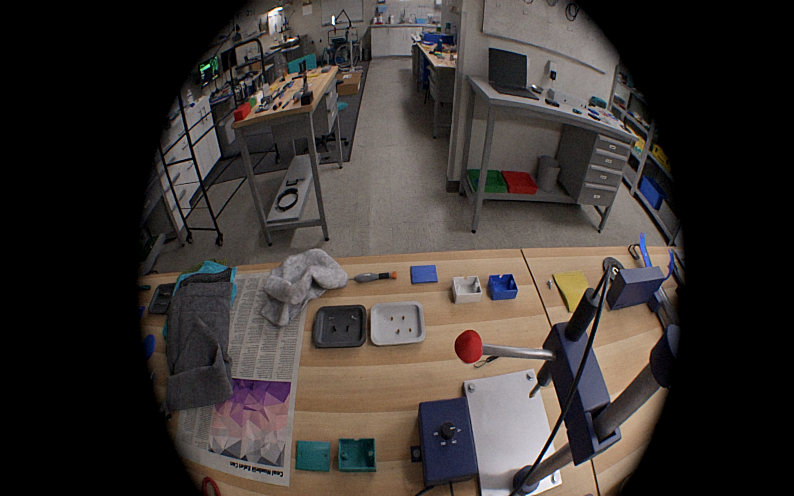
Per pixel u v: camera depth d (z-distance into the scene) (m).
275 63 4.235
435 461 0.362
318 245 2.005
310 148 1.574
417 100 4.127
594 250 0.725
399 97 4.219
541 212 2.344
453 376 0.499
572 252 0.714
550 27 1.515
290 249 1.978
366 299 0.603
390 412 0.456
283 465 0.382
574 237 2.155
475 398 0.460
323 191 2.445
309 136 1.525
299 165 2.403
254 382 0.468
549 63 1.704
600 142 1.646
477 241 2.065
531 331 0.558
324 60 6.572
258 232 2.101
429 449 0.373
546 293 0.621
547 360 0.288
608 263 0.678
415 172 2.654
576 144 1.890
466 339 0.270
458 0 3.593
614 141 1.605
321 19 5.811
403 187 2.484
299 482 0.370
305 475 0.378
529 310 0.591
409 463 0.403
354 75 4.675
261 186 2.547
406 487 0.379
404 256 0.684
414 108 3.863
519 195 2.188
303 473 0.380
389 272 0.652
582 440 0.208
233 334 0.529
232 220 2.214
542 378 0.318
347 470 0.380
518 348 0.274
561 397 0.254
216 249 1.978
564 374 0.251
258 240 2.040
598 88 1.811
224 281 0.536
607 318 0.573
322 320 0.561
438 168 2.718
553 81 1.822
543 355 0.268
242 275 0.634
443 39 3.945
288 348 0.520
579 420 0.217
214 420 0.407
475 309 0.592
